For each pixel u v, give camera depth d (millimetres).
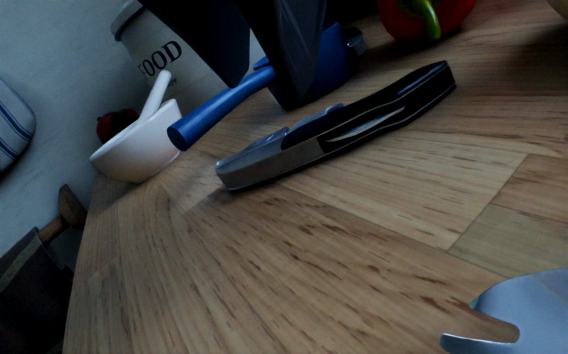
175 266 153
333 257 106
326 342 81
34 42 536
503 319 52
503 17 211
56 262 557
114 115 528
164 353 105
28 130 516
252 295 110
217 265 136
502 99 128
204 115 212
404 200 111
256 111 328
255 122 294
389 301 82
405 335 71
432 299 75
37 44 539
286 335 89
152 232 204
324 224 123
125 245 210
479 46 188
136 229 224
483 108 130
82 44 574
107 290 168
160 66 406
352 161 151
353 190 132
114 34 418
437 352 64
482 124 122
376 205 117
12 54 522
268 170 173
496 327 61
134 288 155
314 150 164
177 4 119
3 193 551
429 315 72
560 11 123
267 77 245
